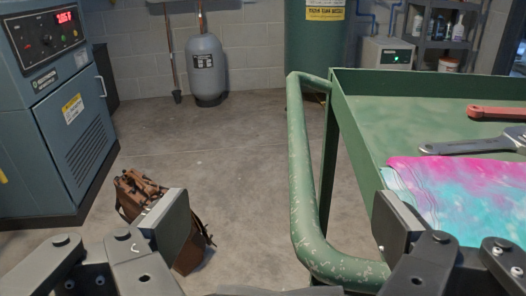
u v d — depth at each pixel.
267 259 1.164
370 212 0.296
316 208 0.233
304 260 0.197
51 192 1.166
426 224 0.101
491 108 0.489
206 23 2.416
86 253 0.081
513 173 0.340
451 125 0.477
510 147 0.397
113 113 2.378
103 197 1.465
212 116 2.301
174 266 1.081
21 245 1.156
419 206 0.293
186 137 2.020
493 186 0.310
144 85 2.585
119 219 1.333
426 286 0.057
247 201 1.468
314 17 1.961
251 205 1.443
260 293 0.066
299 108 0.385
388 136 0.445
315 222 0.217
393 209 0.105
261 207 1.431
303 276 1.092
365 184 0.319
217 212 1.399
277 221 1.350
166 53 2.481
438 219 0.280
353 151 0.377
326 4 1.913
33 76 1.019
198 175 1.650
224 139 1.995
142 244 0.080
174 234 0.109
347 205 1.436
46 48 1.098
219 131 2.092
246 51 2.596
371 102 0.558
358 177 0.350
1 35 0.865
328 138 0.641
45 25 1.092
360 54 2.671
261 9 2.434
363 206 1.427
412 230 0.090
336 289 0.067
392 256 0.101
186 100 2.586
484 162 0.357
